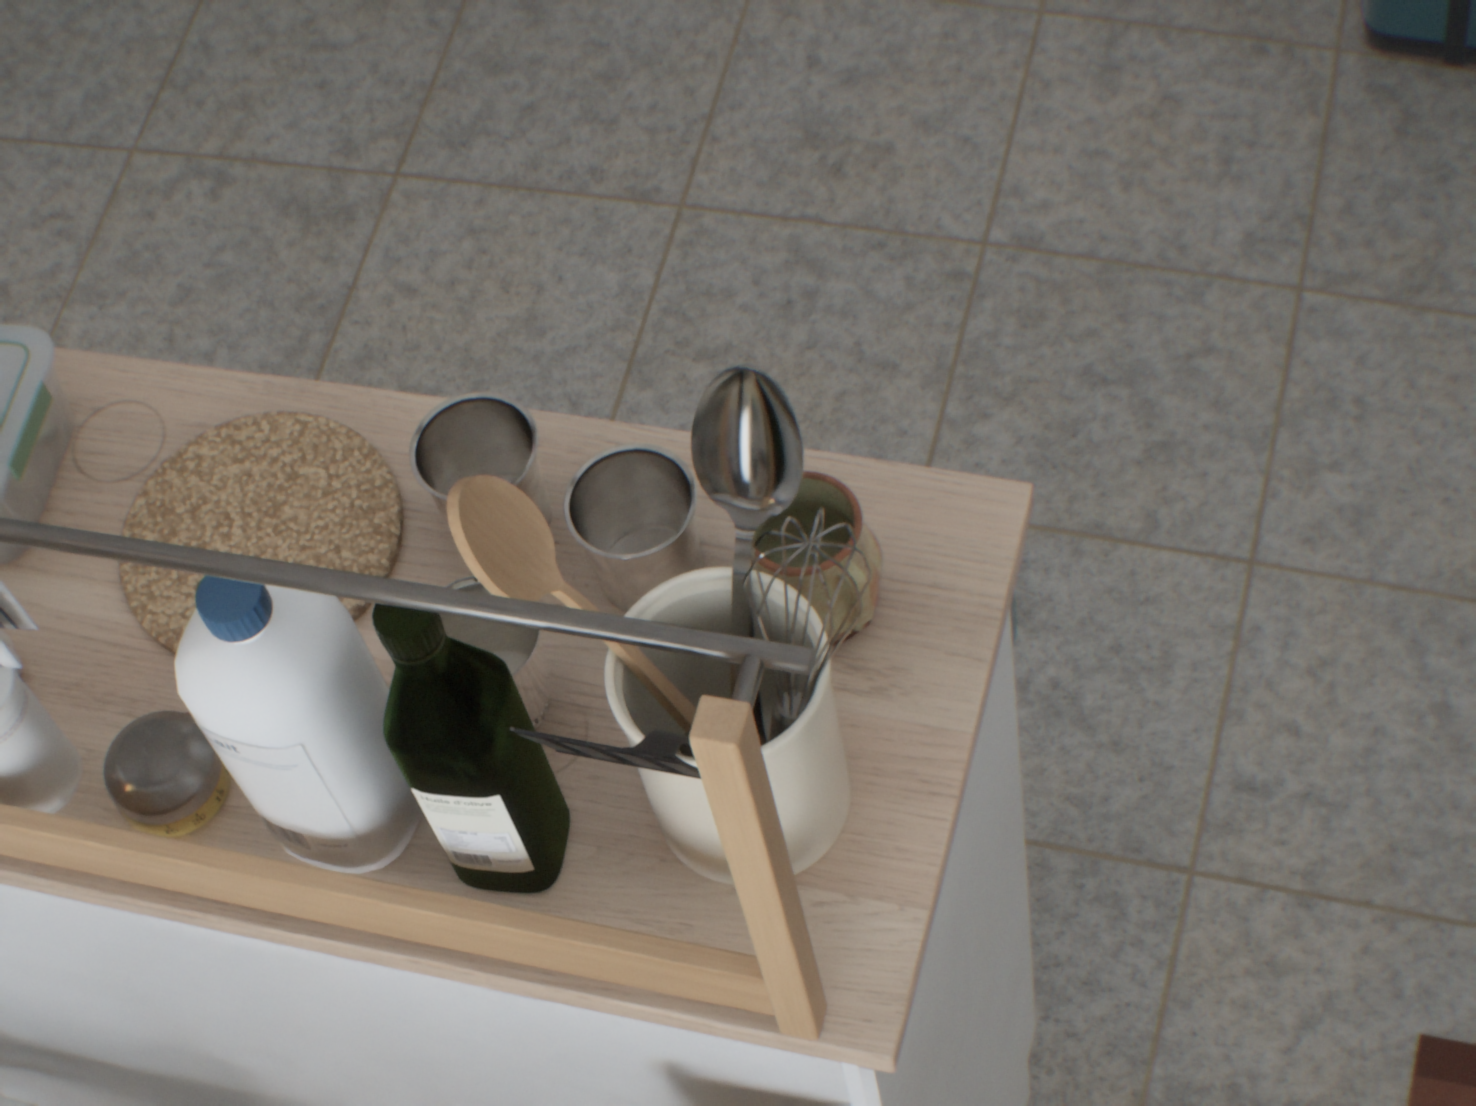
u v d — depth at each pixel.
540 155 2.869
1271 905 2.322
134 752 1.498
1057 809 2.407
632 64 2.900
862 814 1.436
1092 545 2.517
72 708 1.574
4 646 1.348
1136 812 2.389
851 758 1.452
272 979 1.610
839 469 1.534
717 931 1.425
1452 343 2.530
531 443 1.522
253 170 2.948
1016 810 1.802
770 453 1.305
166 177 2.972
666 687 1.358
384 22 3.007
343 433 1.607
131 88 3.047
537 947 1.390
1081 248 2.668
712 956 1.348
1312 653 2.419
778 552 1.504
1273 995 2.286
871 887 1.417
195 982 1.667
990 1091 1.975
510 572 1.268
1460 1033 2.233
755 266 2.743
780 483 1.310
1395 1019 2.252
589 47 2.924
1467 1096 2.203
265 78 3.007
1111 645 2.467
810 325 2.696
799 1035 1.384
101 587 1.608
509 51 2.946
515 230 2.830
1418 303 2.558
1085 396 2.591
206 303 2.876
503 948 1.408
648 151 2.840
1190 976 2.311
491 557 1.257
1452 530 2.442
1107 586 2.494
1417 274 2.572
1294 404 2.537
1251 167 2.670
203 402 1.654
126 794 1.493
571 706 1.503
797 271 2.729
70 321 2.907
